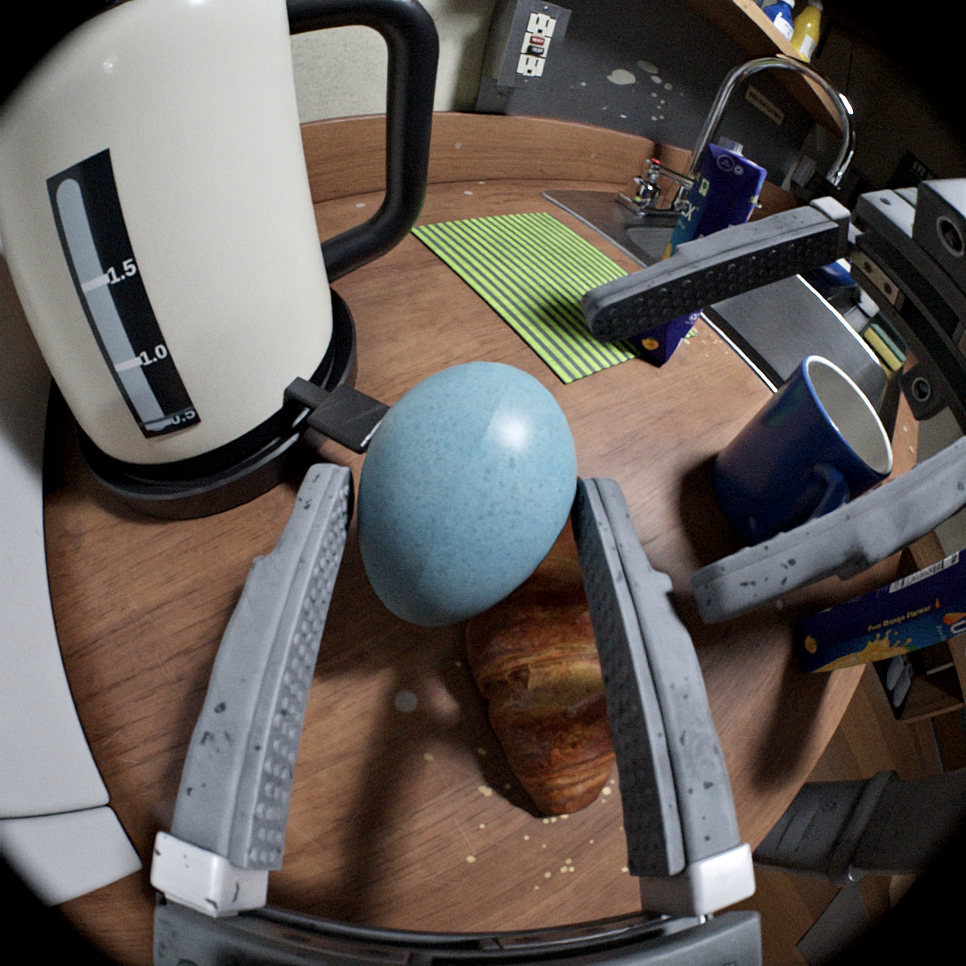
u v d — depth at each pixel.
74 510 0.156
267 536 0.175
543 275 0.312
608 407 0.248
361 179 0.343
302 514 0.093
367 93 0.272
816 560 0.062
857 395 0.170
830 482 0.139
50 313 0.078
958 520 0.855
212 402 0.139
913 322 0.073
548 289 0.302
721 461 0.226
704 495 0.228
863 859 0.141
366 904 0.100
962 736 0.694
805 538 0.065
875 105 0.466
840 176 0.255
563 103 0.370
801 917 0.511
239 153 0.086
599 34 0.278
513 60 0.262
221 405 0.143
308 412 0.191
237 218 0.101
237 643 0.065
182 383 0.124
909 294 0.067
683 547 0.207
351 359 0.205
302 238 0.139
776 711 0.164
